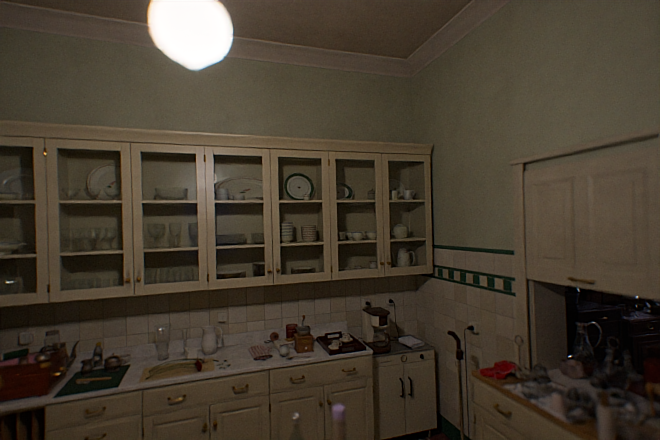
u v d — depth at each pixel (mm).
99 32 2764
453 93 2972
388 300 3440
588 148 1884
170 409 2376
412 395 3065
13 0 2503
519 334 2335
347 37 3011
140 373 2489
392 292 3494
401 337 3282
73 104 2722
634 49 1739
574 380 2172
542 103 2194
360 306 3392
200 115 2985
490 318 2627
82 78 2741
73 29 2717
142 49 2863
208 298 2984
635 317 3842
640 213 1700
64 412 2201
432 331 3323
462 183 2886
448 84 3031
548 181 2128
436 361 3282
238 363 2602
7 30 2614
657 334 3866
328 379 2697
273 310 3145
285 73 3202
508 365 2265
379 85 3478
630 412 1735
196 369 2517
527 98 2294
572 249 2006
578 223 1966
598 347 3369
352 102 3392
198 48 1047
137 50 2853
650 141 1681
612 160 1801
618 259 1787
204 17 1006
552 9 2131
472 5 2612
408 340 3221
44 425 2348
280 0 2509
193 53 1055
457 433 3031
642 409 1849
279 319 3160
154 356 2809
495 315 2581
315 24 2809
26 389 2186
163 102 2903
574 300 3598
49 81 2680
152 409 2341
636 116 1732
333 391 2712
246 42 3021
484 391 2238
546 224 2149
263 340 3086
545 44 2173
